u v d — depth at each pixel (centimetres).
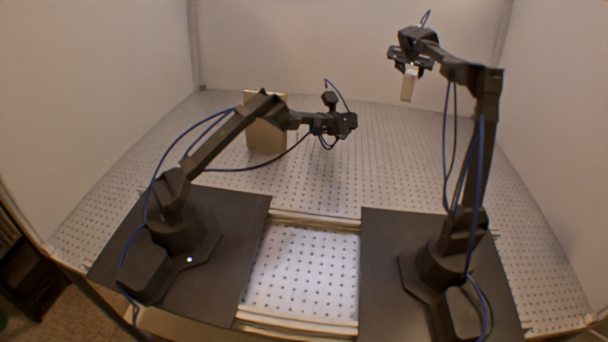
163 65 109.7
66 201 64.9
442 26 109.1
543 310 47.1
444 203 47.4
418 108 136.1
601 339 87.6
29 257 99.0
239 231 64.0
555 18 65.6
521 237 67.1
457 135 116.1
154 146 98.2
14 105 43.2
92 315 105.4
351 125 82.2
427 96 131.3
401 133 113.4
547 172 75.0
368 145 104.1
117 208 70.8
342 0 110.4
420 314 47.6
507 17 96.4
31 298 89.8
